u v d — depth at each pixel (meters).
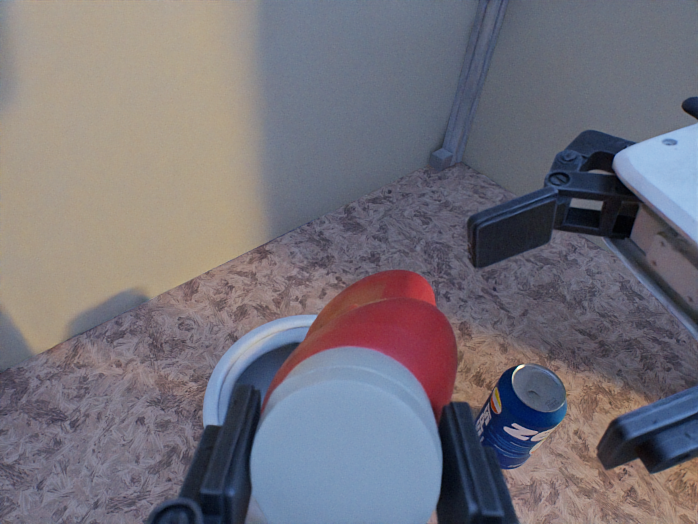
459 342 0.604
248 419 0.131
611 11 0.599
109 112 0.441
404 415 0.123
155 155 0.498
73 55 0.394
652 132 0.623
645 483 0.496
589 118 0.677
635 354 0.610
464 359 0.586
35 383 0.525
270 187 0.640
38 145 0.417
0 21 0.350
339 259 0.691
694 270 0.177
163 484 0.462
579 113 0.685
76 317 0.555
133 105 0.452
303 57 0.549
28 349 0.537
